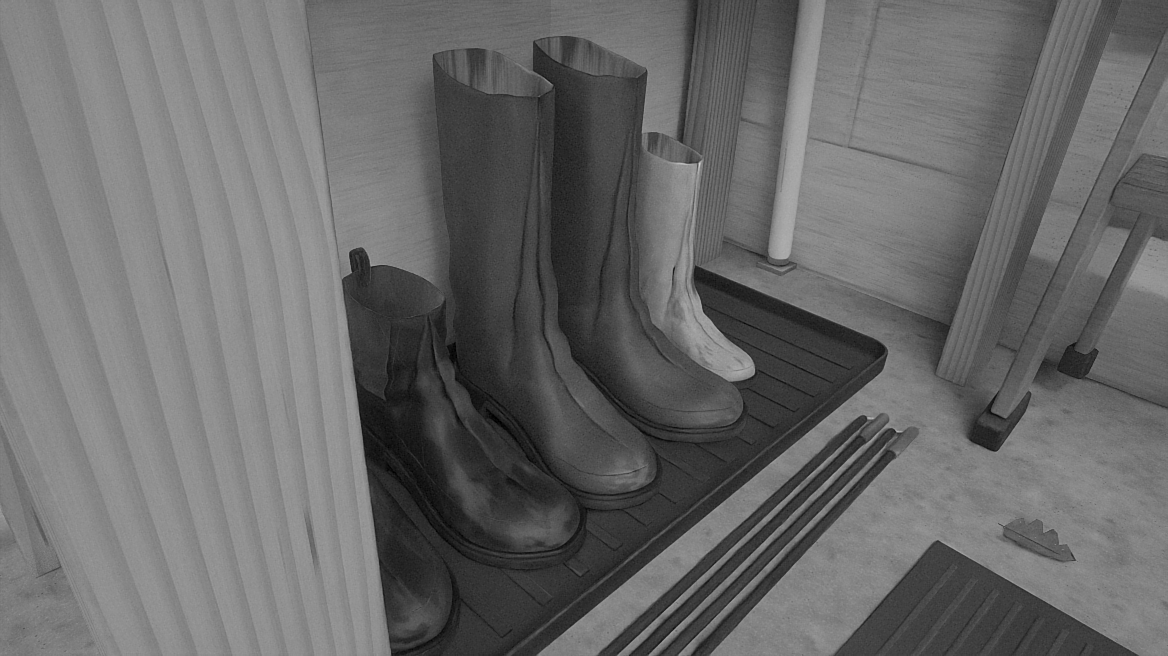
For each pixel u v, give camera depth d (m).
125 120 0.173
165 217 0.187
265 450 0.234
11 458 0.588
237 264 0.205
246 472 0.232
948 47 0.961
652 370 0.831
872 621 0.632
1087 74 0.792
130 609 0.221
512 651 0.563
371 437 0.754
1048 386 0.957
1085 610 0.655
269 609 0.260
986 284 0.884
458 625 0.612
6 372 0.175
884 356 0.948
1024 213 0.831
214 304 0.204
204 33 0.178
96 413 0.193
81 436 0.192
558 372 0.774
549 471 0.746
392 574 0.580
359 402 0.753
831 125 1.105
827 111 1.102
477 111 0.663
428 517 0.700
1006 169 0.828
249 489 0.235
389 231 0.834
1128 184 0.693
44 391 0.182
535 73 0.714
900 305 1.126
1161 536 0.736
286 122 0.200
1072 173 0.912
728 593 0.643
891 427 0.870
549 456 0.747
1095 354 0.900
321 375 0.238
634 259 0.835
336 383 0.244
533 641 0.578
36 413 0.183
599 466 0.712
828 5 1.049
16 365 0.176
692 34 1.079
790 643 0.614
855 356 0.994
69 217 0.172
